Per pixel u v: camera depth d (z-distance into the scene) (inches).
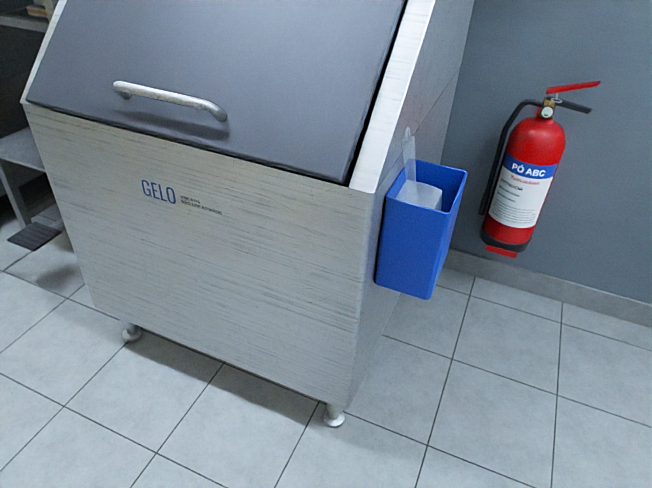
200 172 33.97
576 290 62.44
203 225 37.02
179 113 32.24
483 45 50.85
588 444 48.07
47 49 36.41
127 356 54.34
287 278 36.54
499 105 53.64
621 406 51.75
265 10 32.07
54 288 62.35
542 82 50.54
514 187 51.36
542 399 52.12
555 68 49.30
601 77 48.05
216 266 39.21
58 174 40.96
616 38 45.70
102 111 33.93
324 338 38.80
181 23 33.63
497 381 53.78
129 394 50.47
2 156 57.64
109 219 41.60
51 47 36.34
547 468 45.93
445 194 36.75
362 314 36.73
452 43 40.68
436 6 30.73
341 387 41.64
